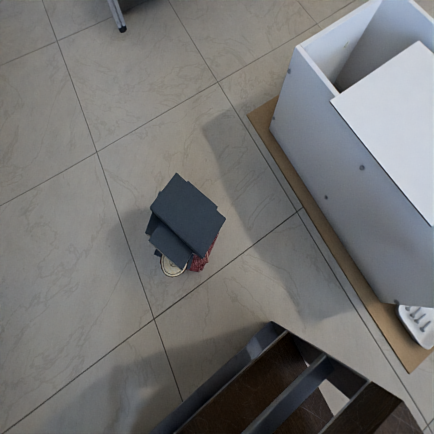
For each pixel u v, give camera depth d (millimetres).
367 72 695
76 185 730
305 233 668
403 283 504
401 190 396
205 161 747
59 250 665
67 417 542
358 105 453
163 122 799
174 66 880
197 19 959
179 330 594
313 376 284
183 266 476
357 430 180
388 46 619
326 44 556
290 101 606
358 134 432
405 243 456
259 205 697
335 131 502
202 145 767
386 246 503
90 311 612
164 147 767
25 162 759
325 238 657
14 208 709
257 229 674
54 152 769
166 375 563
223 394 413
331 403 540
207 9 977
